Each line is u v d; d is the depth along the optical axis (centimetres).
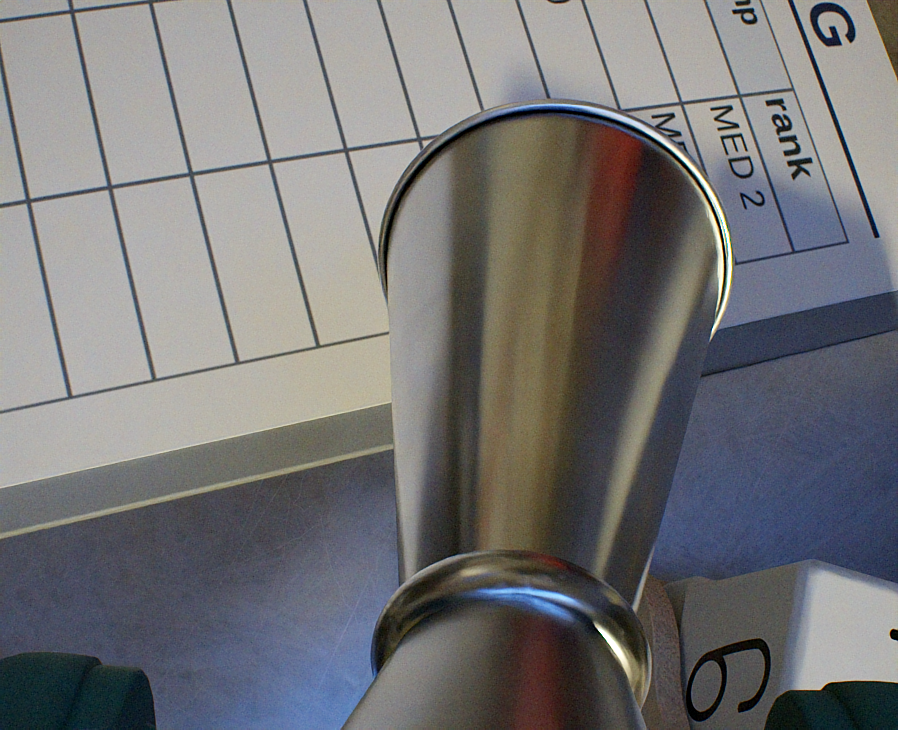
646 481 12.4
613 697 9.6
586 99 32.5
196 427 27.4
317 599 27.7
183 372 27.6
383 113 30.7
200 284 28.2
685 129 33.2
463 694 9.0
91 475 26.7
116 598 26.5
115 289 27.6
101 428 26.8
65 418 26.6
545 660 9.6
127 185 28.3
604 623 10.5
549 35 32.7
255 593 27.4
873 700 8.7
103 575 26.5
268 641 27.2
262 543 27.7
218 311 28.2
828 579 23.0
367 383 28.8
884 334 34.1
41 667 8.5
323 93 30.3
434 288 14.3
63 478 26.5
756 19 34.9
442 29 31.8
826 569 23.1
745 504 31.5
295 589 27.7
